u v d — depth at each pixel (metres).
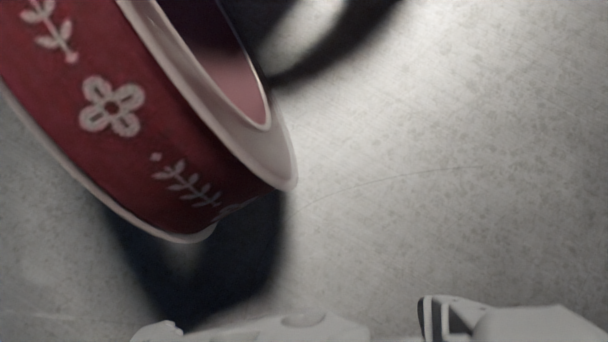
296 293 0.200
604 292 0.190
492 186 0.194
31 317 0.209
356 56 0.198
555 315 0.074
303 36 0.200
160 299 0.204
